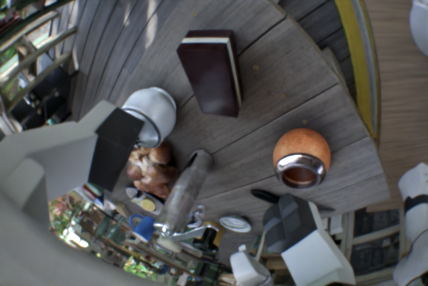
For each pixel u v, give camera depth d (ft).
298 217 0.212
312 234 0.209
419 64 0.846
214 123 1.237
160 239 2.783
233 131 1.230
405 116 1.218
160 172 1.493
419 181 1.328
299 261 0.213
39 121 5.060
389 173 1.701
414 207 1.259
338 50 2.751
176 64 1.028
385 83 1.157
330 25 2.510
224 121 1.199
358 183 1.144
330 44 2.746
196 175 1.325
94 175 0.171
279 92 0.945
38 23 3.233
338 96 0.829
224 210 2.005
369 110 2.754
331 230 4.663
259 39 0.796
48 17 3.469
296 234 0.212
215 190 1.779
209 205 2.033
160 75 1.112
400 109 1.211
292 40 0.742
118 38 4.041
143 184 1.678
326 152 0.868
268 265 5.423
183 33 0.885
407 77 0.997
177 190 1.244
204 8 0.763
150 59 1.052
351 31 2.060
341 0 1.802
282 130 1.097
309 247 0.208
